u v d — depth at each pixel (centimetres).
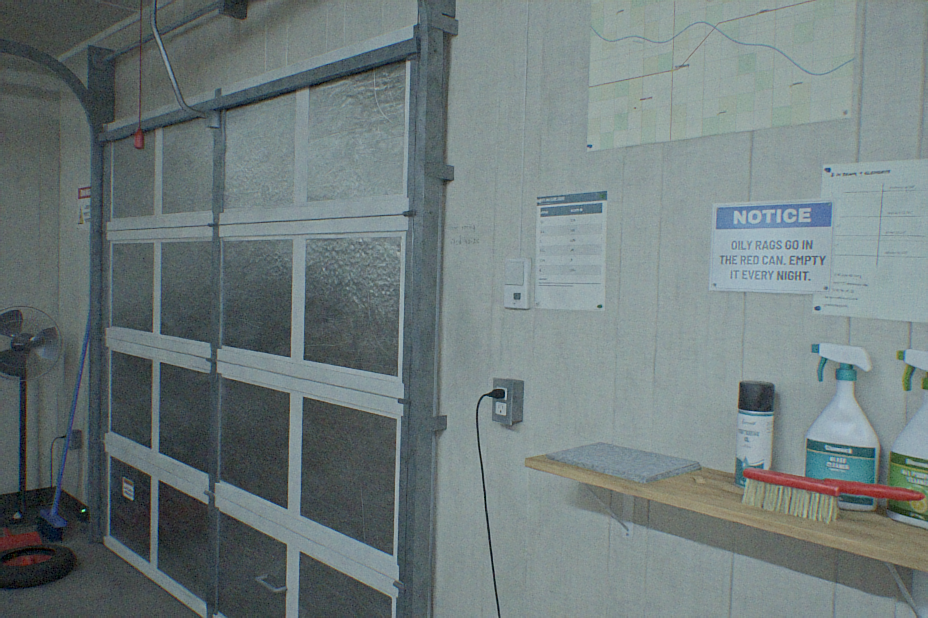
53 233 468.2
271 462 283.5
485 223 211.8
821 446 138.4
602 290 184.0
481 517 213.9
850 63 143.6
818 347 140.5
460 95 218.3
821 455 138.4
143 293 365.8
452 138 220.8
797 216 150.7
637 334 177.4
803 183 150.1
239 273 299.3
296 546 269.9
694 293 167.0
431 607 229.3
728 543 161.9
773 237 154.1
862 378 142.8
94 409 404.0
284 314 276.1
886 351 139.8
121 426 387.0
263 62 295.5
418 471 217.5
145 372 365.0
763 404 146.8
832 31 145.9
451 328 221.9
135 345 370.5
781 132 153.1
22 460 439.9
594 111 185.2
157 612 328.0
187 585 334.7
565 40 191.4
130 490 379.3
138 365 370.9
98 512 408.1
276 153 279.0
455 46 219.6
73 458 455.3
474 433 215.6
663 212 172.2
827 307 147.0
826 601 147.8
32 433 466.1
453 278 221.1
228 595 308.1
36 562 363.2
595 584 186.5
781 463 153.7
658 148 173.0
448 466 223.3
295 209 268.2
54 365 439.1
